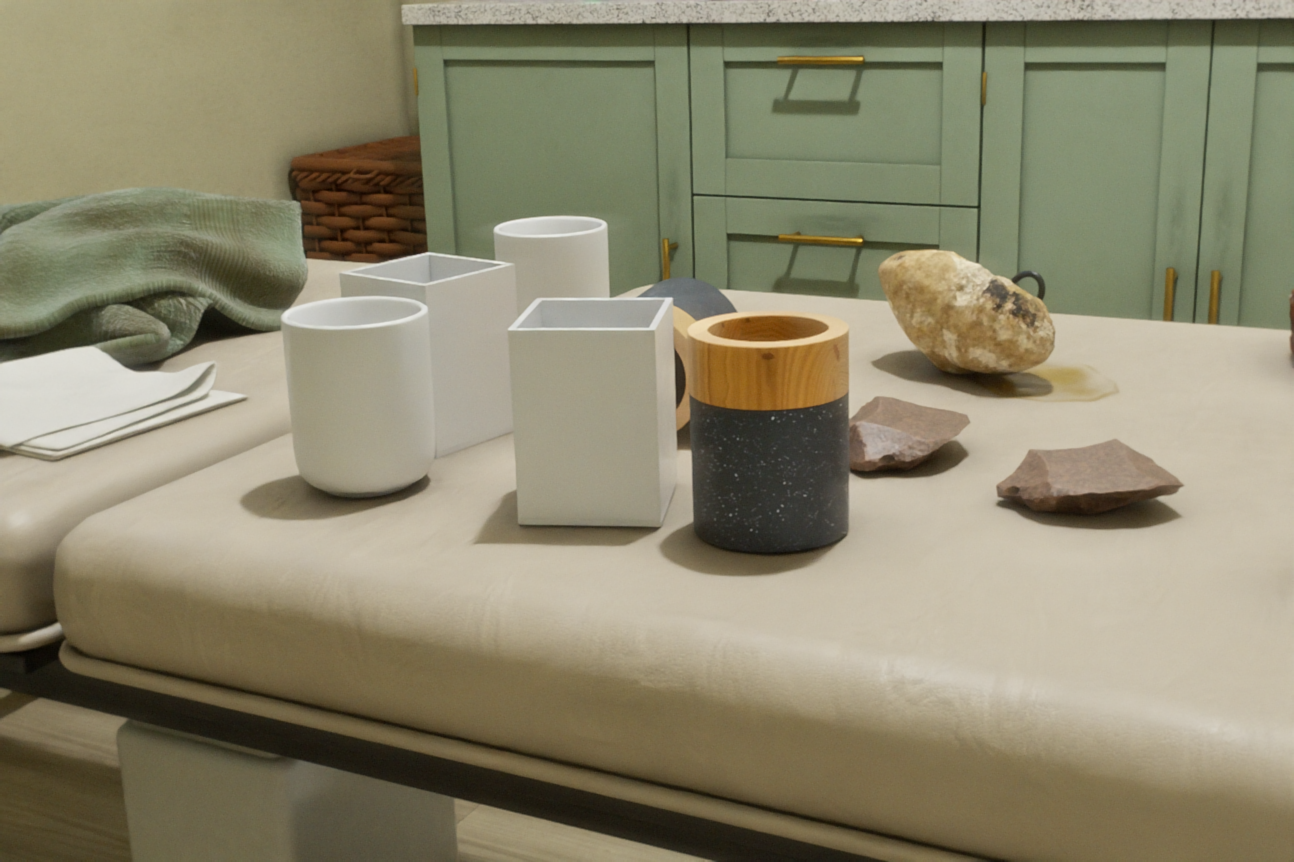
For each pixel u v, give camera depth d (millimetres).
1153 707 649
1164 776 631
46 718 2209
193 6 2805
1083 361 1155
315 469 904
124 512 907
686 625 740
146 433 1054
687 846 829
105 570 875
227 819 1251
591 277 1149
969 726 667
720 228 2527
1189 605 738
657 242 2593
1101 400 1059
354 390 885
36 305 1214
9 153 2496
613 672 738
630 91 2545
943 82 2309
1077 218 2282
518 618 768
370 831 1320
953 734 668
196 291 1264
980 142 2313
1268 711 638
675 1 2466
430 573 807
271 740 946
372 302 948
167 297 1251
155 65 2741
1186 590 755
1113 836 643
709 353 797
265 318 1323
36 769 2072
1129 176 2235
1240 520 840
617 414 840
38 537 931
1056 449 877
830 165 2419
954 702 674
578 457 849
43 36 2530
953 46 2289
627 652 739
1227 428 992
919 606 746
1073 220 2285
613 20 2492
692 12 2429
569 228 1201
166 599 856
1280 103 2124
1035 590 760
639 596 768
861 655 703
